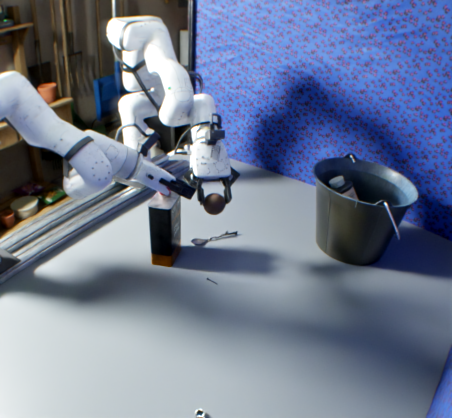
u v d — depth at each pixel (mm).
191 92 1037
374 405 925
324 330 1089
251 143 1720
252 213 1489
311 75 1391
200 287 1198
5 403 909
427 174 1350
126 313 1120
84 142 818
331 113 1438
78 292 1176
